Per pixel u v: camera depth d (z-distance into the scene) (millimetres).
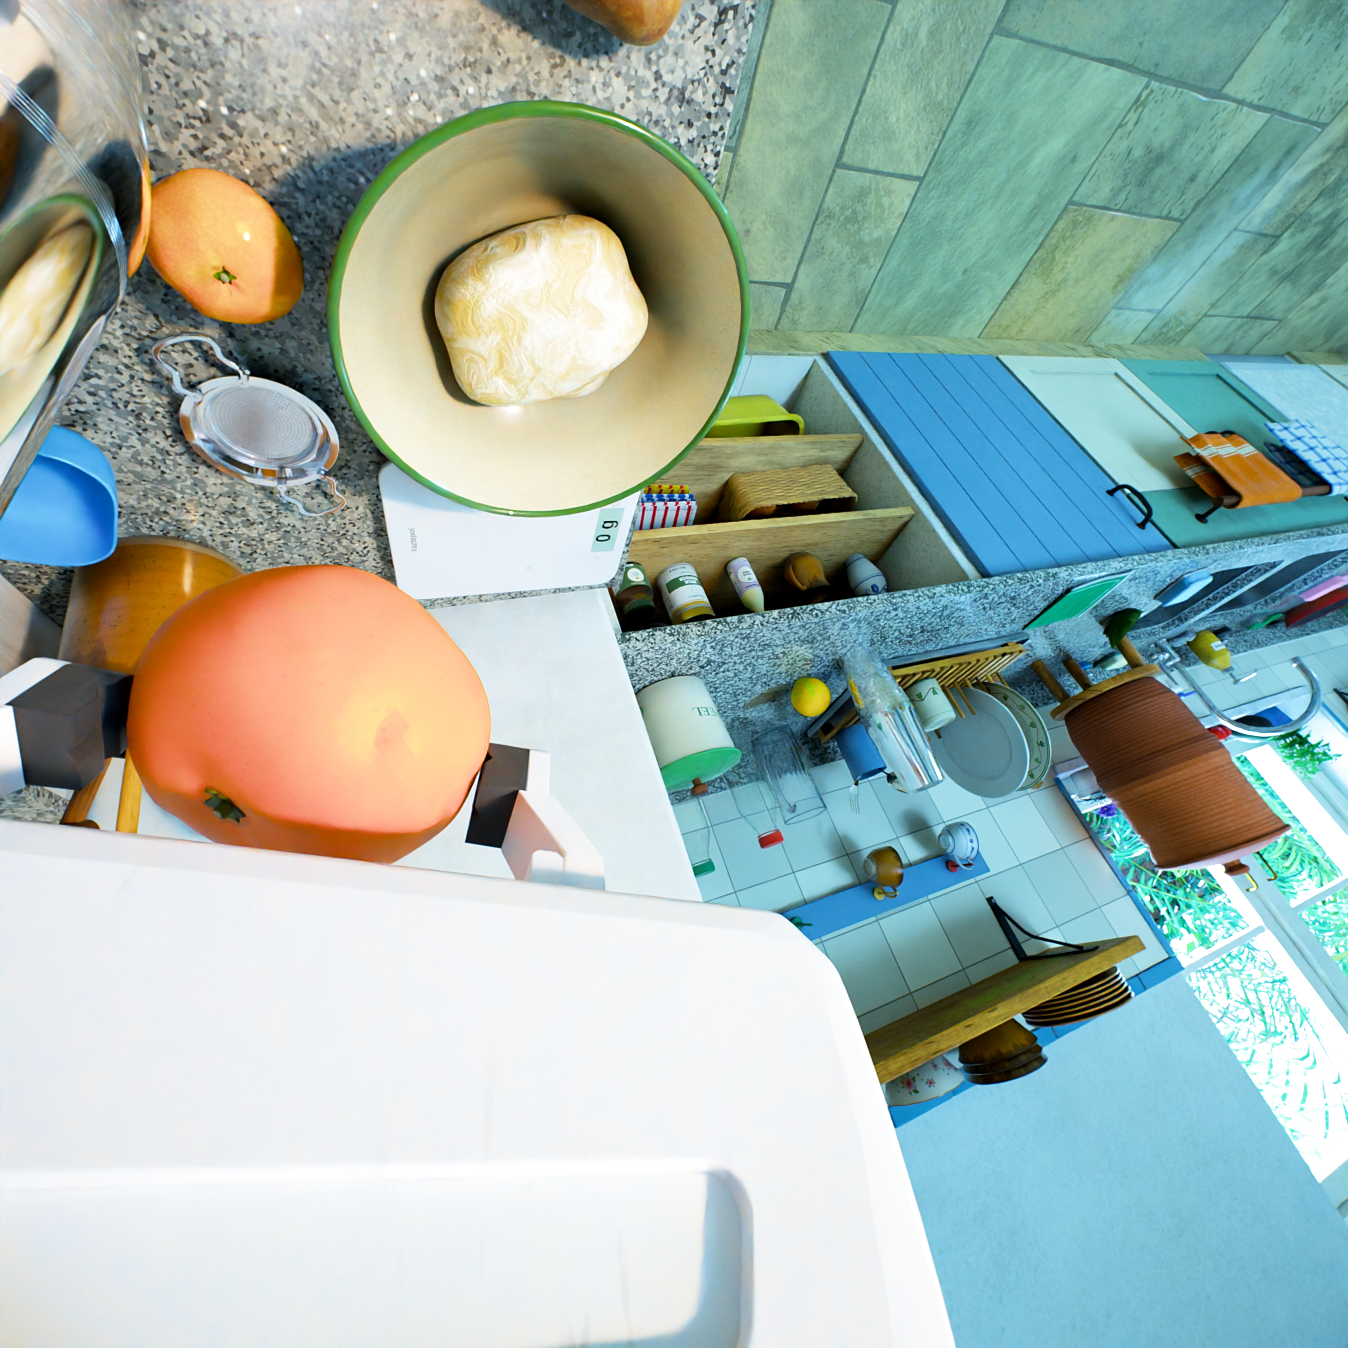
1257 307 2022
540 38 284
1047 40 1141
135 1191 52
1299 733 2014
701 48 305
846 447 1361
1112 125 1324
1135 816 1412
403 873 87
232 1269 50
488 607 650
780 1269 61
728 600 1311
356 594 109
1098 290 1728
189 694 98
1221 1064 1308
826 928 1253
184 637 100
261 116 276
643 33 265
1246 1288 1094
